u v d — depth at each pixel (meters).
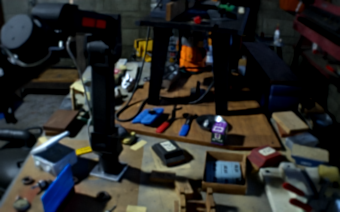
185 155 1.071
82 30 0.637
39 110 3.289
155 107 1.341
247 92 1.521
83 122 1.223
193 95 1.433
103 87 0.824
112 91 0.848
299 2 3.285
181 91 1.499
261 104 1.418
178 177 0.924
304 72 3.899
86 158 1.027
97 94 0.834
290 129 1.174
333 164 2.232
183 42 1.443
